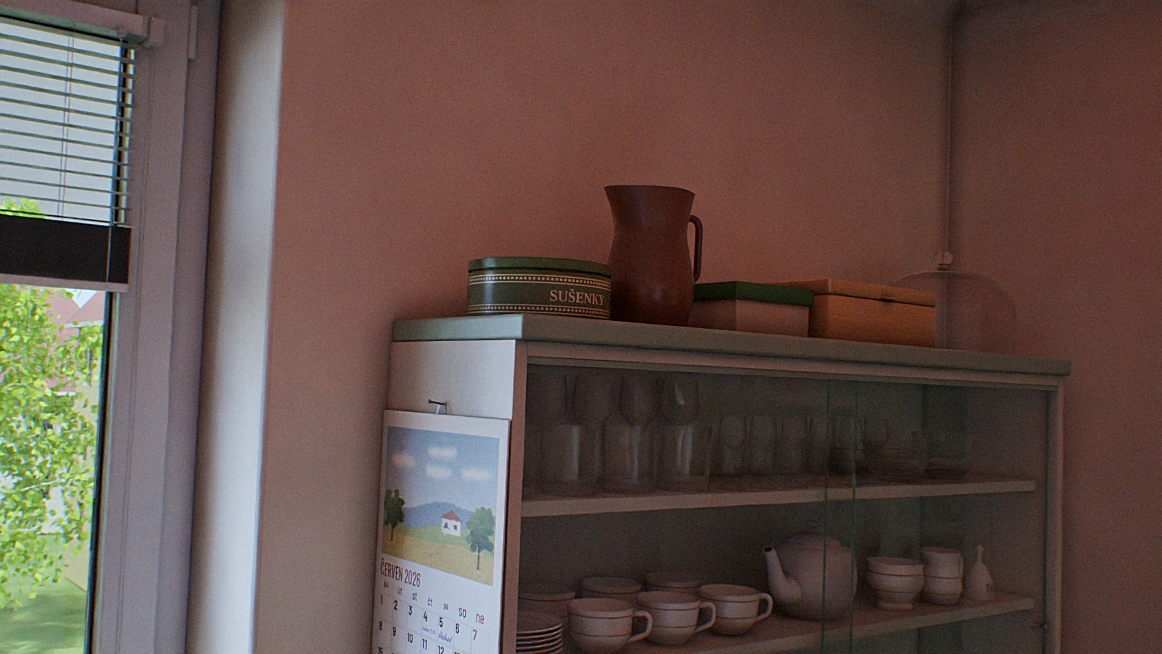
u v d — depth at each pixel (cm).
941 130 227.1
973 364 177.6
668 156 180.5
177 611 154.3
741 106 191.2
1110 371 198.7
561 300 136.6
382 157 148.7
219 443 149.4
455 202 155.6
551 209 165.8
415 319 144.4
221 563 146.0
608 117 172.9
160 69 151.9
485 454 127.2
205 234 157.7
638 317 151.6
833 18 206.8
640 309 151.3
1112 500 196.9
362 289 146.5
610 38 173.5
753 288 161.2
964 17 227.3
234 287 148.5
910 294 181.0
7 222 137.5
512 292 136.6
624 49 175.2
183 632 154.7
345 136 145.4
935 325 185.2
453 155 155.5
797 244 199.3
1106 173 201.5
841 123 207.6
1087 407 201.6
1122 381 196.8
